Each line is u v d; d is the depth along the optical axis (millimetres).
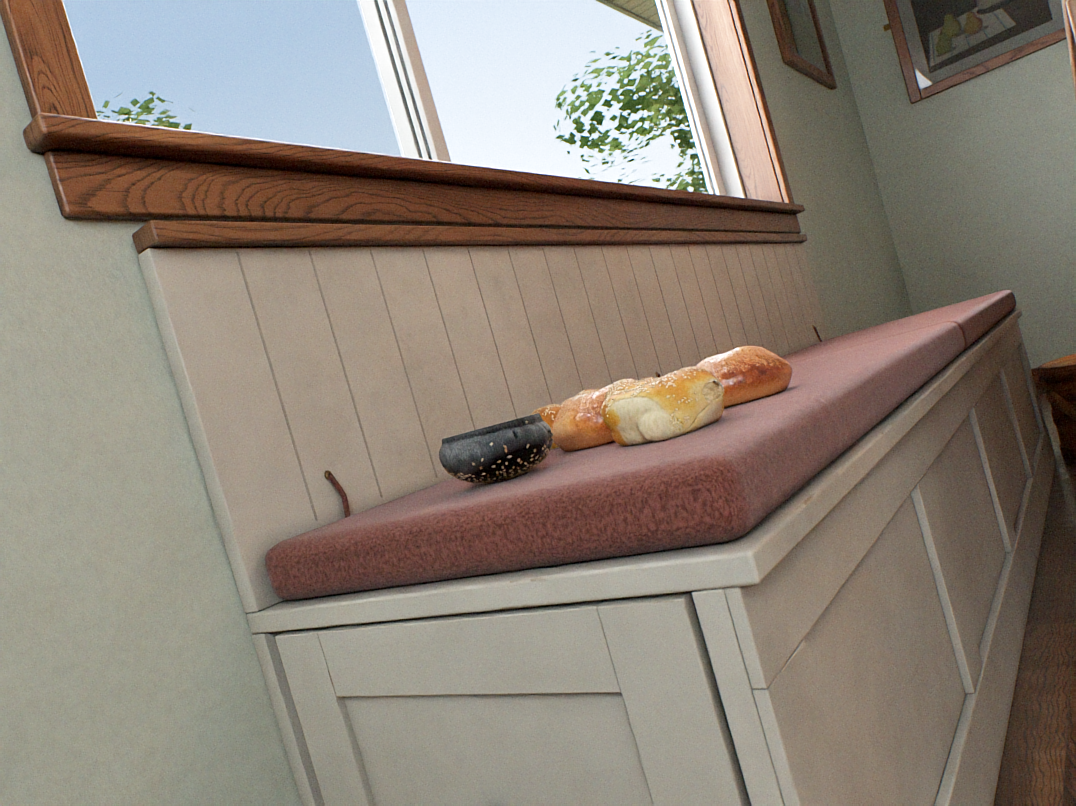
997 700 942
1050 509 1728
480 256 1129
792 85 2759
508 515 570
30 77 691
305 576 715
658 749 515
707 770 497
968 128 3343
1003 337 1771
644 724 517
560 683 551
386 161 994
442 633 608
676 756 508
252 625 757
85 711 639
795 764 477
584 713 553
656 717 511
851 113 3435
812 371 998
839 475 613
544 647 553
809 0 3173
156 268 739
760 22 2606
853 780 570
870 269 3112
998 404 1560
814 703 518
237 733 734
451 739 635
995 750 881
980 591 1056
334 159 925
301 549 715
